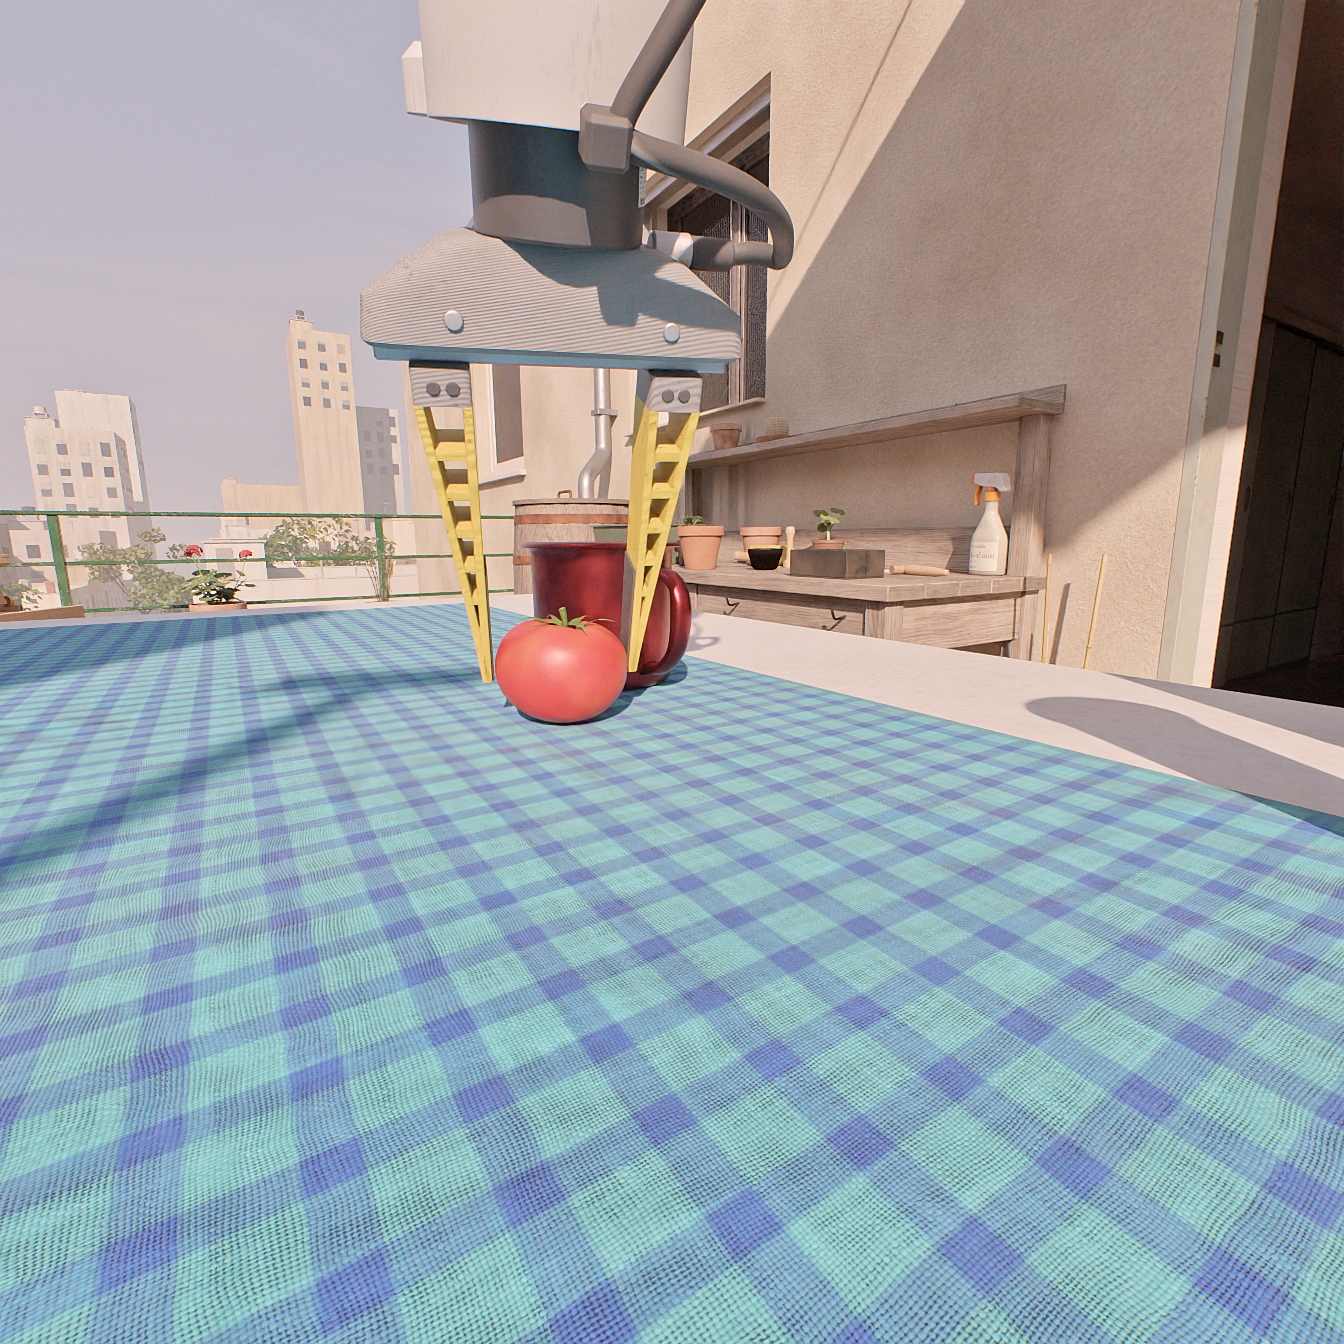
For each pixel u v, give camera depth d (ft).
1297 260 12.145
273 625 2.194
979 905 0.509
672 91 0.606
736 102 7.394
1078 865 0.569
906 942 0.463
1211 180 3.984
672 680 1.313
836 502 6.724
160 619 2.418
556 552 1.167
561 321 0.713
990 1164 0.299
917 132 5.567
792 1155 0.304
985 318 5.235
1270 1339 0.234
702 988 0.417
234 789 0.755
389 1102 0.334
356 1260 0.261
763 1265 0.259
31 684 1.315
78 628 2.150
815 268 6.650
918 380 5.794
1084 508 4.763
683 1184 0.291
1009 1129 0.317
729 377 8.980
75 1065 0.359
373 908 0.510
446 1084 0.345
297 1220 0.277
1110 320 4.507
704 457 7.437
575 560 1.158
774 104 6.895
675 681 1.304
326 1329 0.239
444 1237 0.270
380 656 1.603
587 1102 0.334
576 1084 0.345
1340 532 16.831
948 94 5.308
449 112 0.590
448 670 1.427
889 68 5.729
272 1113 0.328
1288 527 14.557
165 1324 0.240
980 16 5.035
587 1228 0.273
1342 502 16.590
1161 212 4.207
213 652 1.675
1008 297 5.068
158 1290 0.251
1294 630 15.961
